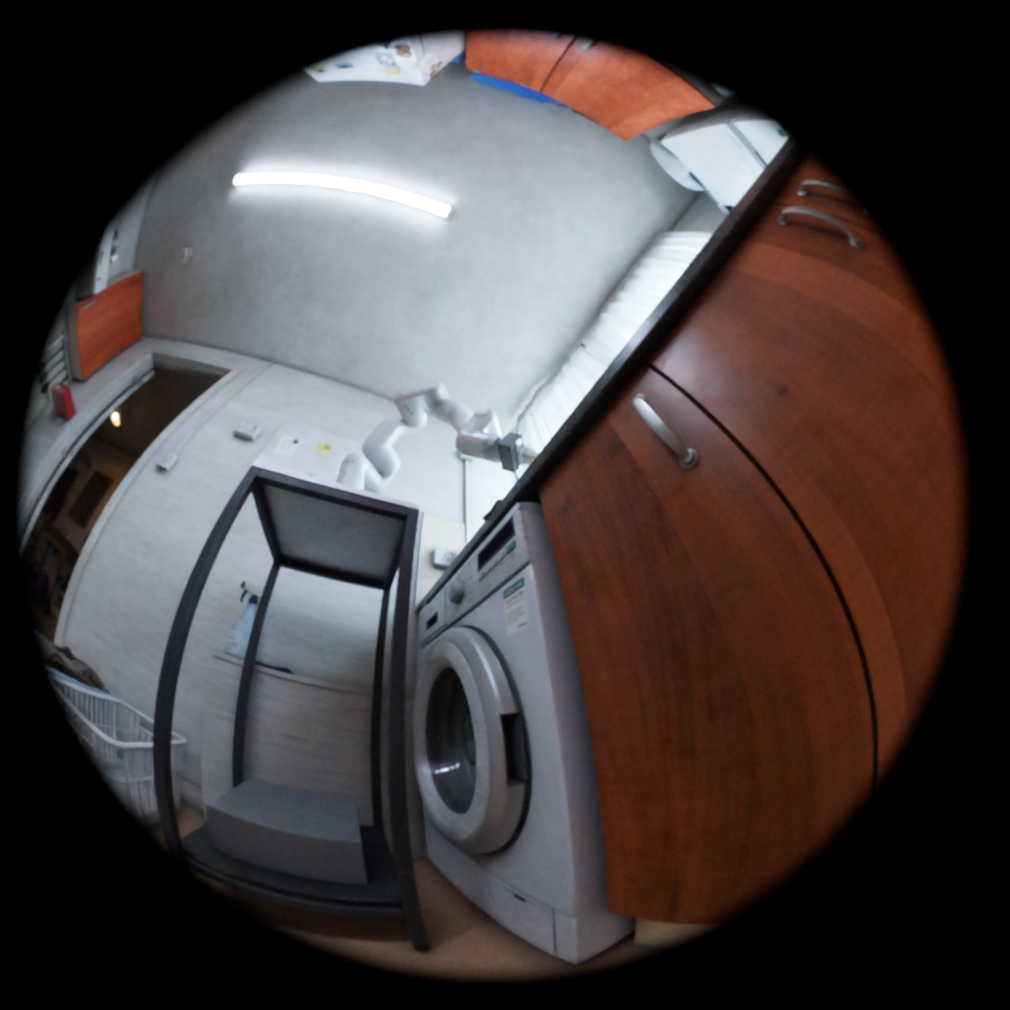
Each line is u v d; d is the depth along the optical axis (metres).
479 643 0.430
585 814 0.186
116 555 0.362
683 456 0.255
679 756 0.155
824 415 0.120
